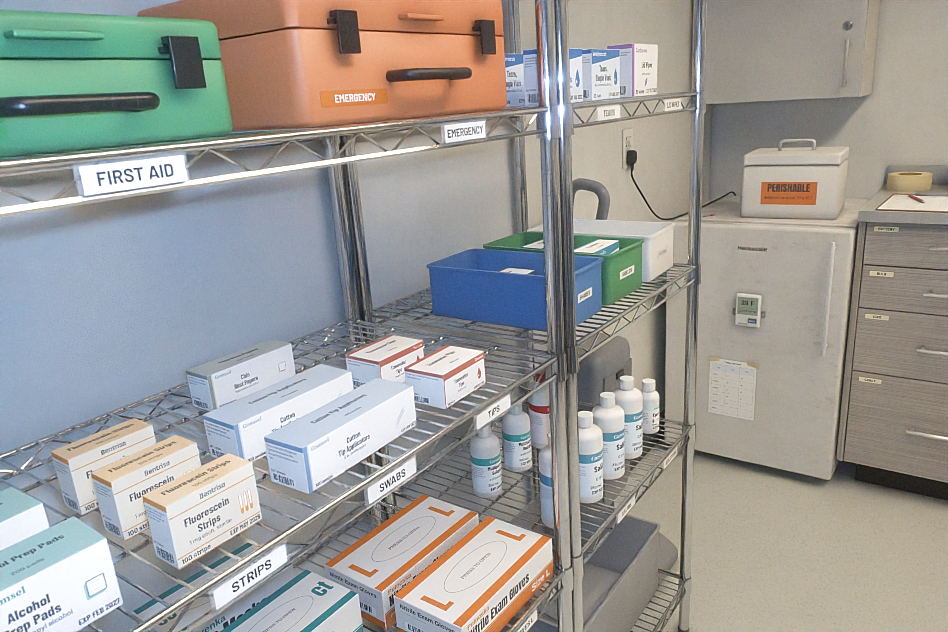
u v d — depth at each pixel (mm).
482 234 1591
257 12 652
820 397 2210
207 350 1051
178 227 990
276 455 704
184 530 589
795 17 2263
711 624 1760
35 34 456
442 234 1473
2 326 825
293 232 1155
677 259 2353
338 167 1172
